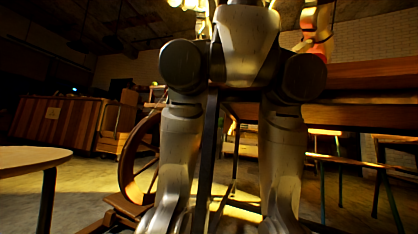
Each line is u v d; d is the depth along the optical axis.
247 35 0.201
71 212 0.749
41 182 1.064
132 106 2.370
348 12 2.736
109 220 0.613
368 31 2.761
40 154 0.298
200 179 0.389
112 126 2.080
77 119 2.036
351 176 2.501
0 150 0.310
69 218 0.705
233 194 1.110
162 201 0.227
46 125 2.244
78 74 5.024
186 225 0.201
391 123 0.697
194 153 0.250
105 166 1.545
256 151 2.583
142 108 4.382
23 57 3.969
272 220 0.220
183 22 3.365
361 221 0.981
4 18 3.754
